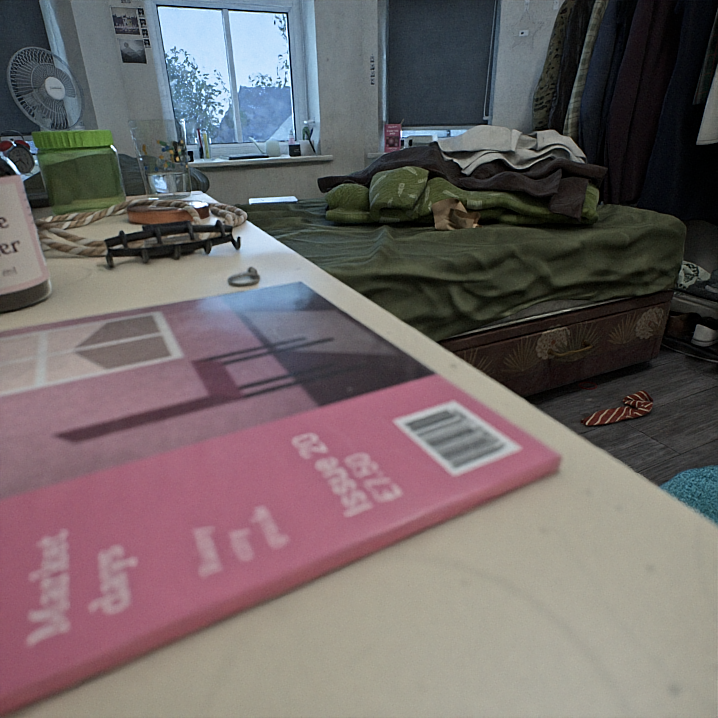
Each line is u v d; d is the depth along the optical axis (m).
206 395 0.194
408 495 0.140
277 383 0.201
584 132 1.961
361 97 2.631
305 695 0.098
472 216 1.415
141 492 0.144
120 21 2.089
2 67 1.789
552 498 0.146
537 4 2.244
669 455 1.372
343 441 0.164
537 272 1.366
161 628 0.106
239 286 0.339
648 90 1.812
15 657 0.100
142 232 0.401
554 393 1.690
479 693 0.097
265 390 0.196
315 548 0.123
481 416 0.176
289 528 0.130
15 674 0.097
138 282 0.354
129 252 0.400
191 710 0.096
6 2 1.779
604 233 1.455
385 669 0.102
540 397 1.668
